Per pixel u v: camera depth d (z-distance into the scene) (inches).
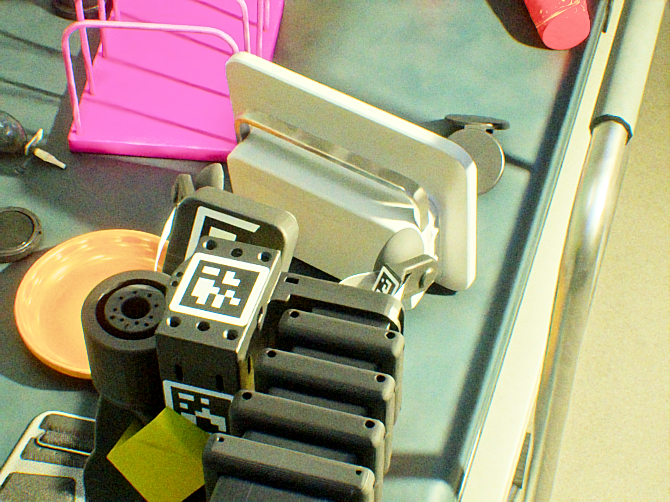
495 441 49.82
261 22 55.19
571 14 57.19
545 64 58.06
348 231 47.06
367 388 20.43
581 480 79.40
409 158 45.51
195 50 57.49
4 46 58.81
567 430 81.72
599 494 78.77
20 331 47.05
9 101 56.47
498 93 56.83
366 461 19.95
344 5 60.64
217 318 21.10
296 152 47.62
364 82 57.25
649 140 98.25
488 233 51.64
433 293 49.70
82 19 53.00
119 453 22.21
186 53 57.36
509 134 55.20
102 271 49.92
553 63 58.10
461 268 48.38
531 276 55.04
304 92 46.19
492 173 52.54
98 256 50.21
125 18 58.93
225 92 55.76
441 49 58.67
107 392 22.78
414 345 48.13
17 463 44.64
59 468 44.52
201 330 23.13
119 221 52.01
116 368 22.16
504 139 55.01
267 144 47.91
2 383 46.97
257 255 21.96
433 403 46.49
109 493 24.12
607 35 65.04
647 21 42.34
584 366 84.88
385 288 31.95
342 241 47.74
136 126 54.43
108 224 51.90
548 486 44.78
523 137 55.09
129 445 22.14
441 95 56.73
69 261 49.87
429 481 44.47
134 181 53.41
